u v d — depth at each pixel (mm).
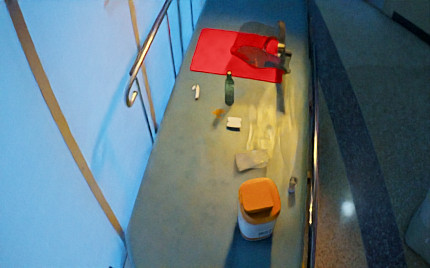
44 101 792
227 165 1207
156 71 1708
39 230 805
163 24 1712
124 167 1430
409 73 2575
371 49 2751
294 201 1114
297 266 983
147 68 1568
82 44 953
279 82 1442
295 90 1418
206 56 1549
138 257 1004
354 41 2811
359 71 2575
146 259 1001
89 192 1112
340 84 2484
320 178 2006
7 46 608
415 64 2651
